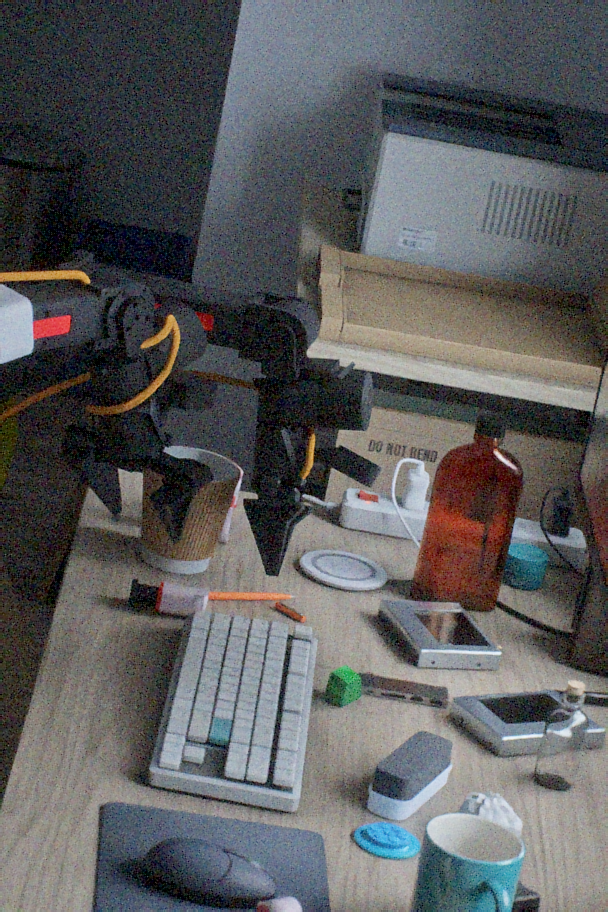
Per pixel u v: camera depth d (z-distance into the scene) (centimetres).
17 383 277.7
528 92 385.7
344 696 251.6
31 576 459.9
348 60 384.7
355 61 384.8
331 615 273.4
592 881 227.5
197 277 394.9
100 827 220.4
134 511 291.3
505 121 370.6
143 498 276.3
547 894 223.7
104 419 252.5
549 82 385.2
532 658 272.4
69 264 273.5
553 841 233.4
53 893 208.5
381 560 291.0
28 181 550.2
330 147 388.6
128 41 571.1
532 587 290.6
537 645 276.0
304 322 269.8
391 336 311.2
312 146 388.6
